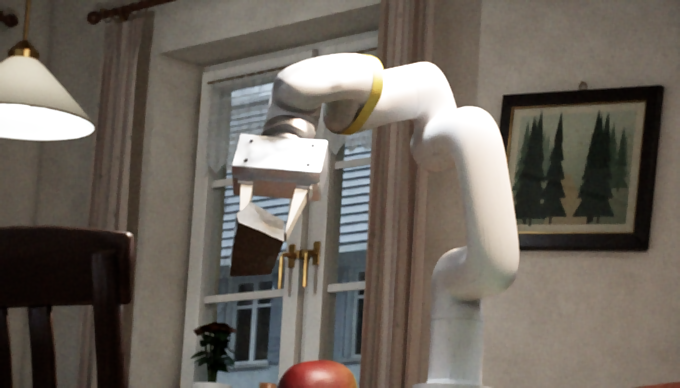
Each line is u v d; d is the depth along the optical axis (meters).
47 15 6.741
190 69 6.398
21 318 6.541
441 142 2.942
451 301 2.970
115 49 6.312
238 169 2.806
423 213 5.246
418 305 5.198
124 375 2.146
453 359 2.944
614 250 4.901
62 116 5.337
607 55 5.027
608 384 4.841
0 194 6.530
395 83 2.968
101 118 6.306
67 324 6.386
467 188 2.893
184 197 6.326
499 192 2.901
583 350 4.913
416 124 3.020
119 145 6.208
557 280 5.010
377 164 5.396
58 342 6.402
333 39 6.030
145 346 6.152
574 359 4.928
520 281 5.094
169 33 6.286
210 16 6.158
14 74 5.120
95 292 2.143
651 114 4.866
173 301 6.251
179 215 6.304
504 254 2.891
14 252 2.223
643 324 4.800
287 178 2.804
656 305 4.783
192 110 6.387
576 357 4.925
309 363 2.877
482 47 5.333
